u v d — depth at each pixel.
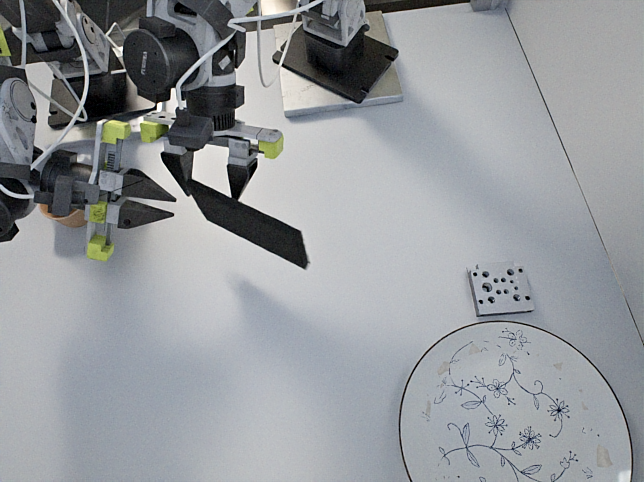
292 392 0.589
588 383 0.558
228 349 0.615
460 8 0.844
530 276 0.635
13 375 0.615
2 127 0.442
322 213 0.689
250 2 0.448
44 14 0.582
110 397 0.598
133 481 0.557
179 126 0.460
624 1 0.538
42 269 0.675
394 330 0.615
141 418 0.585
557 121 0.722
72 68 0.706
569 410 0.557
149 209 0.548
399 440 0.537
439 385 0.575
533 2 0.740
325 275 0.650
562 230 0.660
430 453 0.544
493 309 0.605
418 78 0.783
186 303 0.644
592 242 0.650
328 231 0.677
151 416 0.586
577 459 0.535
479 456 0.542
